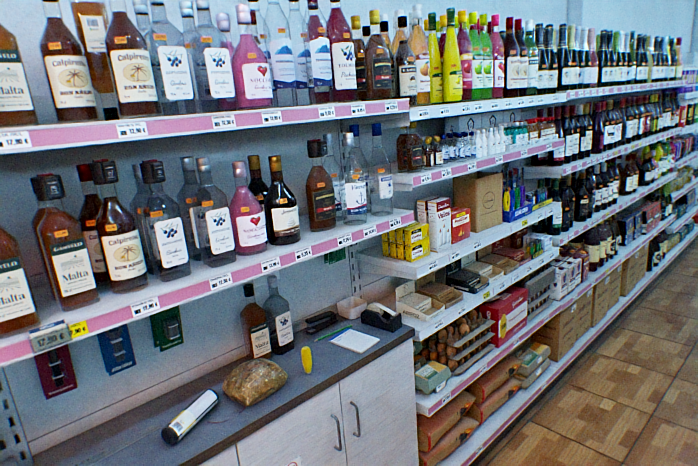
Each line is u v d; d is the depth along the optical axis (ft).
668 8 14.388
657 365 9.170
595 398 8.355
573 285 8.681
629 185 10.537
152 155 4.102
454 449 6.810
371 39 4.484
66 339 2.863
